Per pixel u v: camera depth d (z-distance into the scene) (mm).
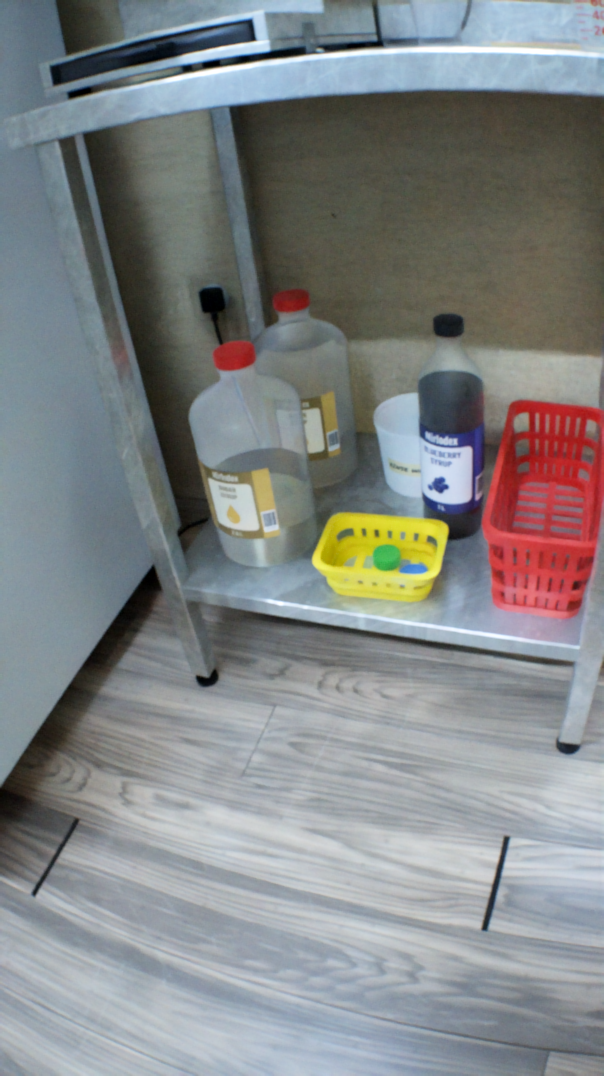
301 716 998
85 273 666
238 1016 677
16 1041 656
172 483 1437
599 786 837
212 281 1110
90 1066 634
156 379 1277
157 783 938
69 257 659
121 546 1080
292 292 940
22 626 884
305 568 929
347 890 788
